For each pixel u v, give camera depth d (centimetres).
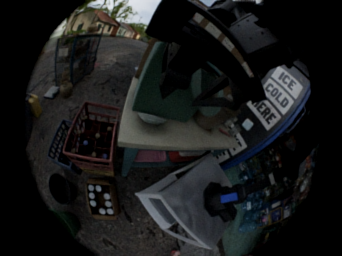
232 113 35.9
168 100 30.8
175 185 32.9
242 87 6.6
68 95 71.6
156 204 53.0
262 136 65.6
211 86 12.2
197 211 27.7
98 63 168.4
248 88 6.5
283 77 39.8
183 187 33.8
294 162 6.3
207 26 28.4
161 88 8.3
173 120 39.5
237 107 10.0
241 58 45.6
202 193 35.5
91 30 55.8
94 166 40.4
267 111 62.8
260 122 69.5
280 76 43.3
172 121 38.6
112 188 53.8
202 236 18.0
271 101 58.3
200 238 17.0
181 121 41.4
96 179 51.5
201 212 27.8
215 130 57.8
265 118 64.6
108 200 44.1
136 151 33.9
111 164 39.2
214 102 11.8
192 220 23.7
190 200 30.6
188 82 5.9
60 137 39.1
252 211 105.0
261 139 66.1
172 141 31.2
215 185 41.4
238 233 55.3
